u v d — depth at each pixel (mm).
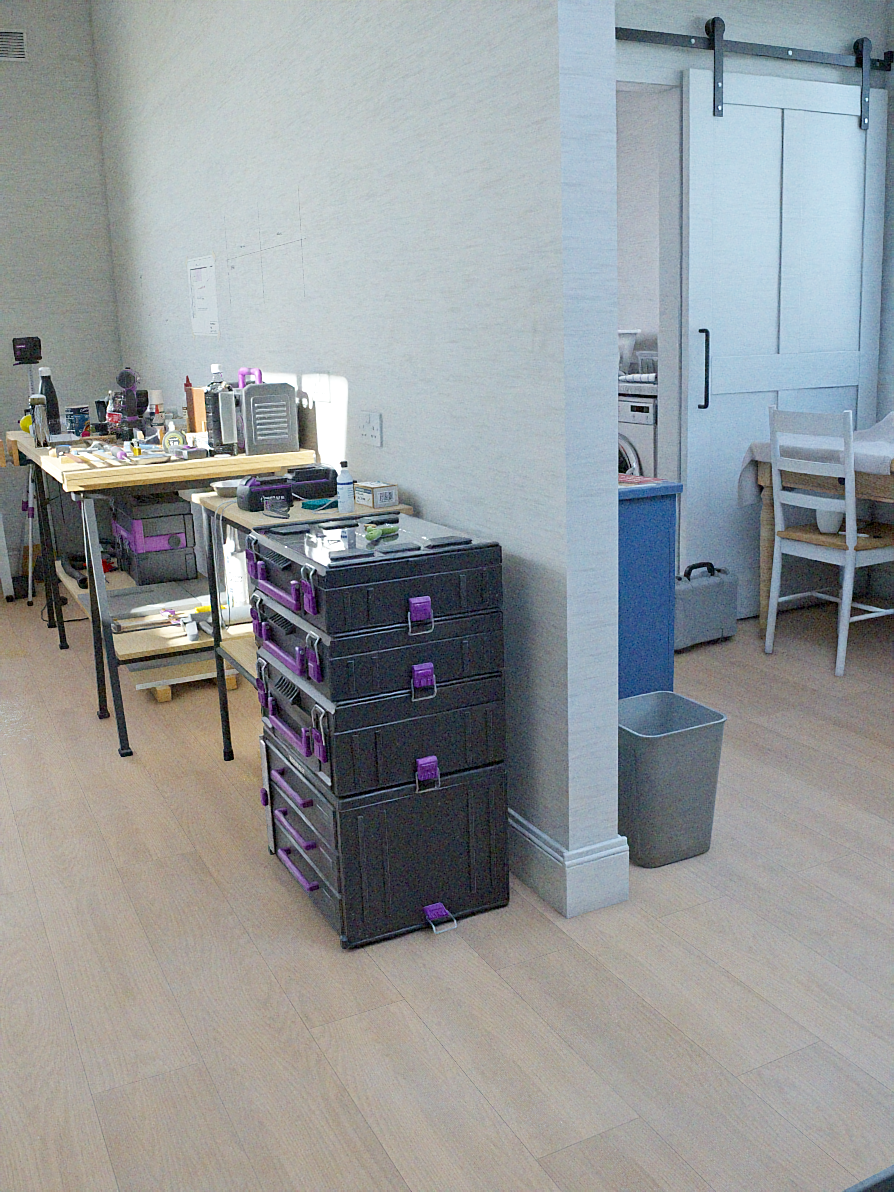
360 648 2058
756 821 2687
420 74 2375
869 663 3865
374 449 2903
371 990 2055
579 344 2037
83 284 5755
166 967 2152
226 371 4084
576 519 2111
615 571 2177
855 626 4331
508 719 2431
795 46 4103
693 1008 1960
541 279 2058
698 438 4183
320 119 2925
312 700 2160
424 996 2031
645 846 2461
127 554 4172
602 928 2238
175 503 4082
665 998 1993
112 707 3706
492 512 2363
